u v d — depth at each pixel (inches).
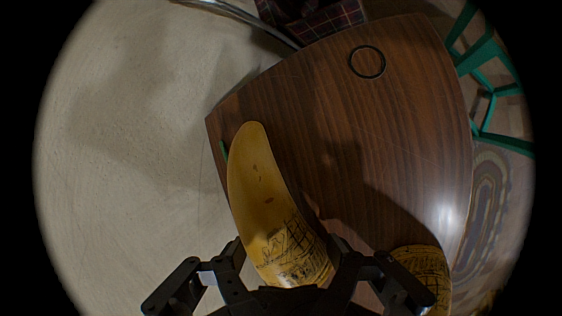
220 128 8.43
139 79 5.96
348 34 3.64
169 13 6.53
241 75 13.79
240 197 4.32
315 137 5.43
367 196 4.83
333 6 8.18
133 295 3.56
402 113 3.56
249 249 4.07
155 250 5.94
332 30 11.95
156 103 7.19
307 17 9.82
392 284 2.05
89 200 3.24
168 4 6.05
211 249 8.97
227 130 8.09
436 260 2.82
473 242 15.35
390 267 2.45
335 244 4.10
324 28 11.60
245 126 5.69
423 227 3.72
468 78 11.99
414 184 3.78
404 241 4.22
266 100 6.19
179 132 8.56
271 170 5.02
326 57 4.35
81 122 2.84
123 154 5.40
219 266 3.02
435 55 2.24
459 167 2.67
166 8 6.07
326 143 5.26
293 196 6.65
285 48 23.28
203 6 9.49
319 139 5.37
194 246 8.06
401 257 3.90
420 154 3.50
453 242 2.88
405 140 3.71
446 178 3.04
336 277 2.38
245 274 10.57
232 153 5.00
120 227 4.58
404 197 4.06
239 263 4.03
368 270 2.96
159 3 5.21
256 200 4.31
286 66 5.26
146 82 6.43
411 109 3.36
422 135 3.34
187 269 2.65
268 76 5.82
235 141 5.25
